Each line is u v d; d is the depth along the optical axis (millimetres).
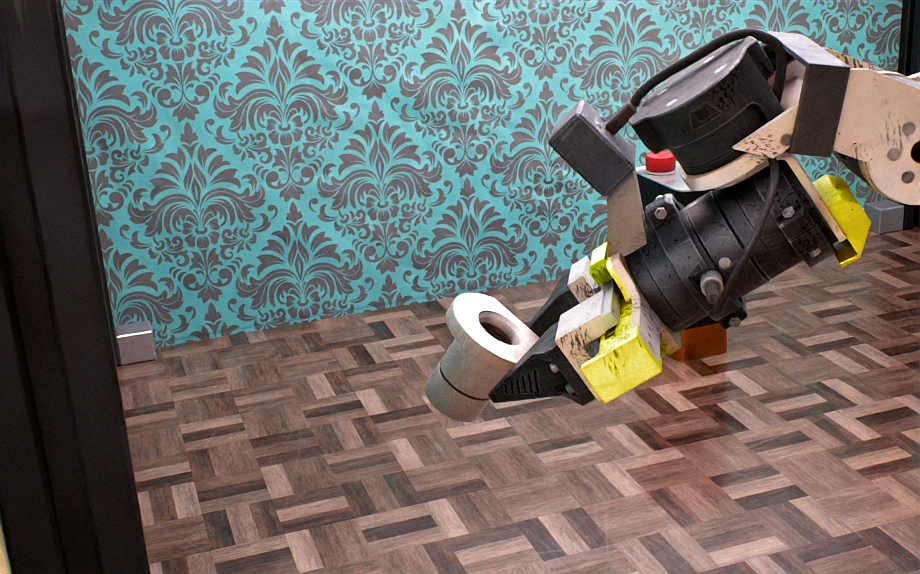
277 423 1133
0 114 315
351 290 1393
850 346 1234
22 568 348
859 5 1506
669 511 943
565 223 1461
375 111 1335
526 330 664
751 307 1355
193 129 1273
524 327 665
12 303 324
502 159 1406
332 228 1361
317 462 1053
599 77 1415
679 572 862
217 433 1119
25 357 337
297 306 1376
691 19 1432
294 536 937
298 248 1355
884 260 1483
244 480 1029
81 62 1214
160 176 1277
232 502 994
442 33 1333
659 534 912
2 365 327
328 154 1332
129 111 1245
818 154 551
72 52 1208
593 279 608
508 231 1438
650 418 1101
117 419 343
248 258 1338
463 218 1413
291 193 1332
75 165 317
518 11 1355
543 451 1050
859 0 1504
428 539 923
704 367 1203
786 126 548
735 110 551
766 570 859
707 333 1215
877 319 1300
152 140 1262
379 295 1407
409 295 1420
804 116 544
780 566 863
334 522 954
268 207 1328
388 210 1377
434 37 1331
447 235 1412
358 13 1294
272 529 949
